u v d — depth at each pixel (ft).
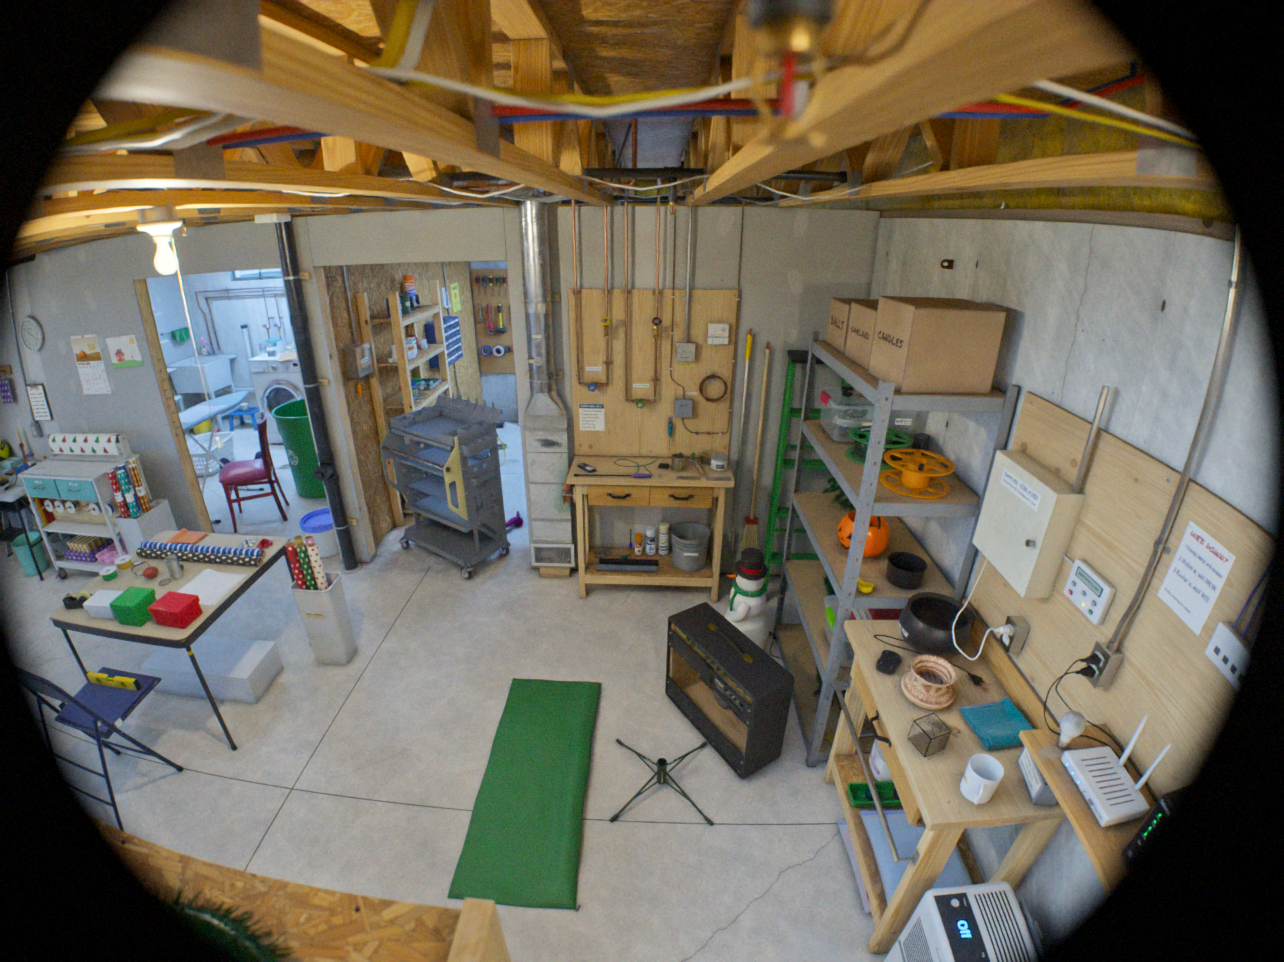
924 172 8.108
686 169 6.228
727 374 10.766
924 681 5.434
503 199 8.636
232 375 22.041
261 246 10.230
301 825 6.941
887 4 1.470
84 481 10.480
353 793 7.479
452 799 7.492
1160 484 3.778
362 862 6.545
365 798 7.419
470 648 10.386
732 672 7.563
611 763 8.117
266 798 7.266
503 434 20.988
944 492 6.485
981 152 3.624
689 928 5.940
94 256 10.354
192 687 8.811
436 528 13.708
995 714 5.305
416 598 11.771
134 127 1.663
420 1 1.552
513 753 8.236
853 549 6.529
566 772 7.890
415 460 11.691
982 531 5.834
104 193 3.467
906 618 6.180
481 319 20.677
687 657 8.447
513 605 11.587
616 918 6.056
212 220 8.374
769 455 11.439
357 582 12.260
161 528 11.697
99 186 2.205
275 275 20.524
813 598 9.005
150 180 2.366
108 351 11.184
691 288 10.235
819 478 11.586
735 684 7.563
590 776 7.906
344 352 11.878
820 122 1.684
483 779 7.796
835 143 2.106
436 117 1.964
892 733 5.278
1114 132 4.204
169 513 11.942
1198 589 3.344
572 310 10.430
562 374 10.924
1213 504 3.261
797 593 9.132
